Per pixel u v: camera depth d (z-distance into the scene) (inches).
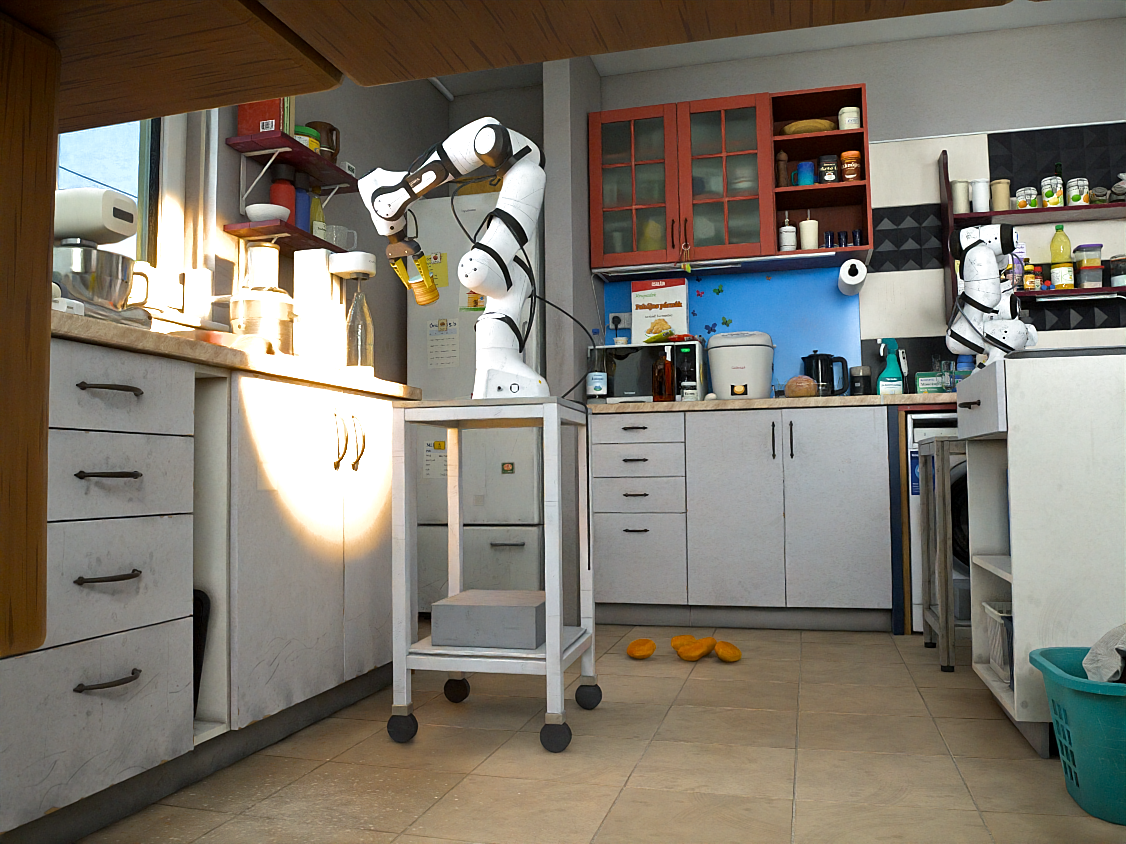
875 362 158.45
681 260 155.63
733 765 75.66
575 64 155.12
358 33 7.51
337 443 90.91
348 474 92.92
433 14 7.22
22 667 53.04
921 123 158.62
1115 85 150.13
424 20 7.31
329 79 8.47
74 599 57.22
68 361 57.34
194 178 110.18
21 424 6.99
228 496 74.63
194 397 75.69
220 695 73.57
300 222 119.93
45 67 7.27
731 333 154.00
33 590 7.05
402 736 83.29
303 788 71.00
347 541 92.31
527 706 96.39
